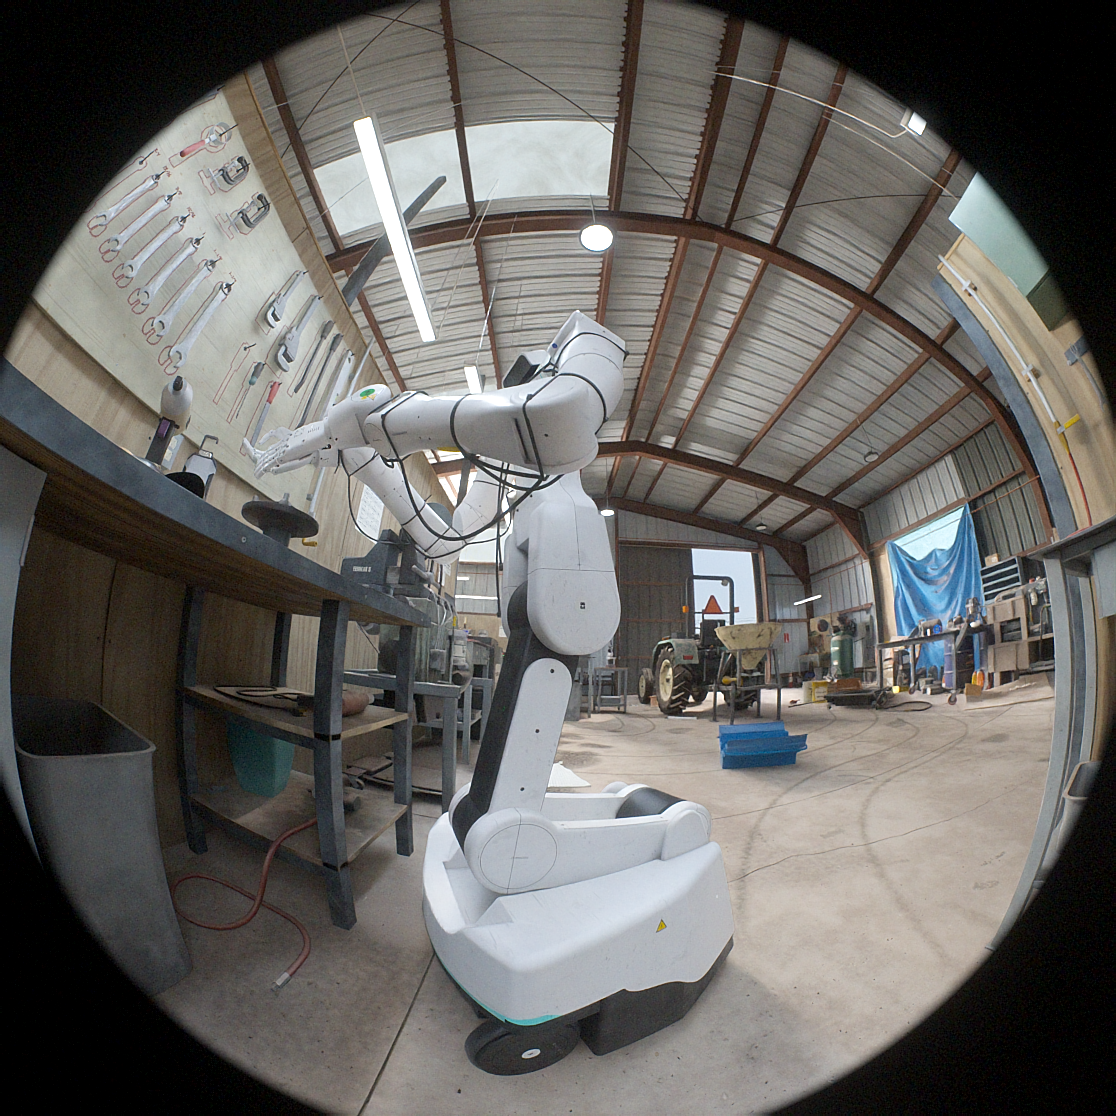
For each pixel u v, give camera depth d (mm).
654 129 1641
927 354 2722
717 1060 166
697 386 5609
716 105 1177
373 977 378
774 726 2393
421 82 983
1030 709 1015
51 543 273
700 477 8386
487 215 2543
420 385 5242
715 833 1190
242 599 938
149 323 409
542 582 566
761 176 1882
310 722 717
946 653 3194
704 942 389
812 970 313
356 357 1626
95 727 305
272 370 1004
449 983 415
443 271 3318
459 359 4866
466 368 1809
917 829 663
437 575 3386
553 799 652
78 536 296
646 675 6874
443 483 8490
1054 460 308
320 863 563
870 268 2243
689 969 335
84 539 315
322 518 1563
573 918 355
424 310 1388
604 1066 202
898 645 3427
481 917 383
